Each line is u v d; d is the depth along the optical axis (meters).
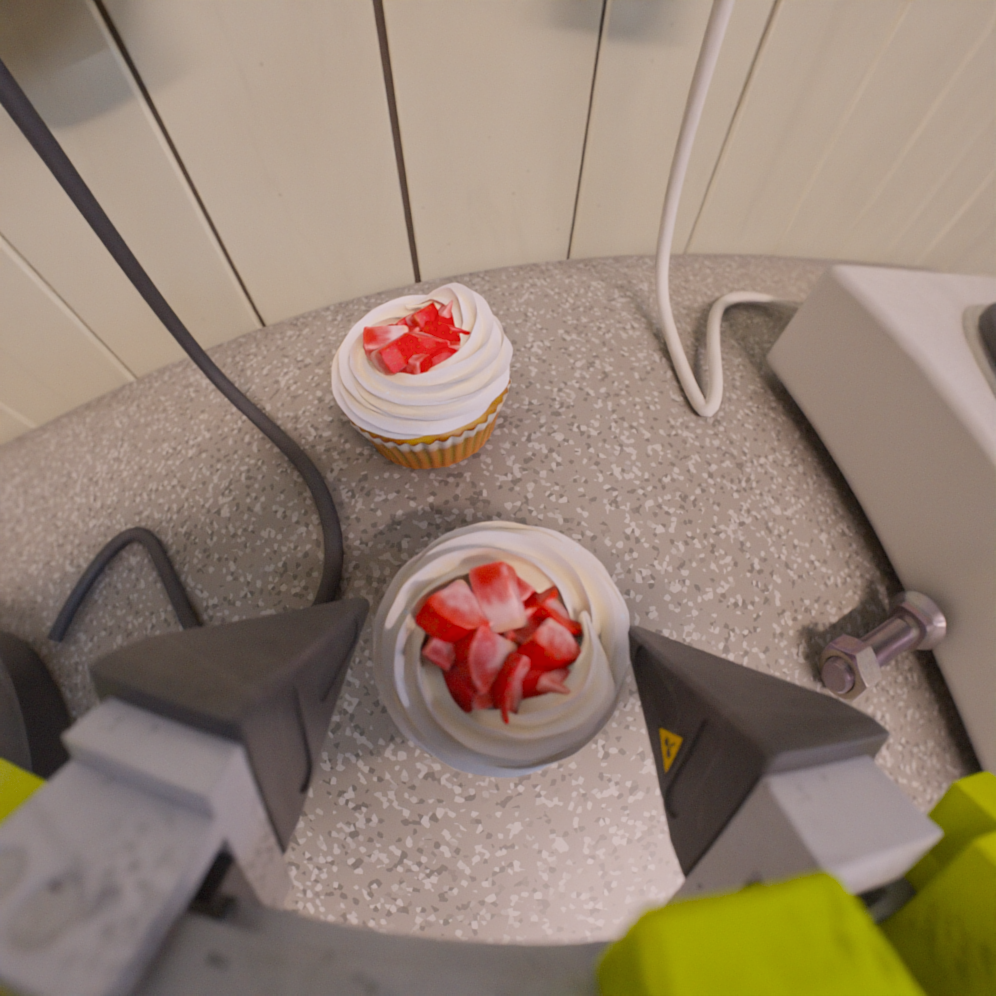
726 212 0.213
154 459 0.159
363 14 0.088
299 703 0.054
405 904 0.087
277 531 0.143
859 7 0.096
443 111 0.131
